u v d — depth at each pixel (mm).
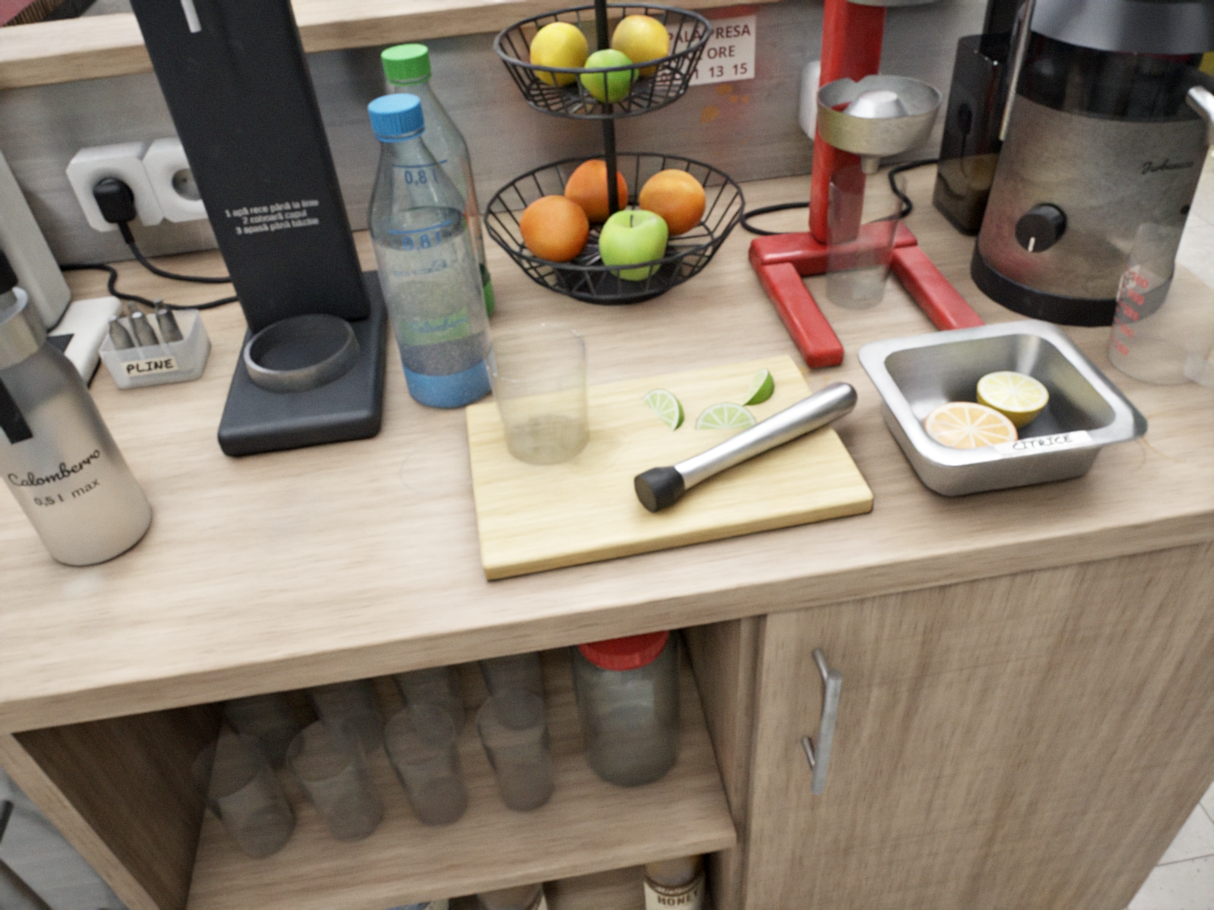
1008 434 717
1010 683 832
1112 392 706
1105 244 836
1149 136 773
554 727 1045
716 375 833
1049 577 740
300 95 775
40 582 713
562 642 677
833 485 714
